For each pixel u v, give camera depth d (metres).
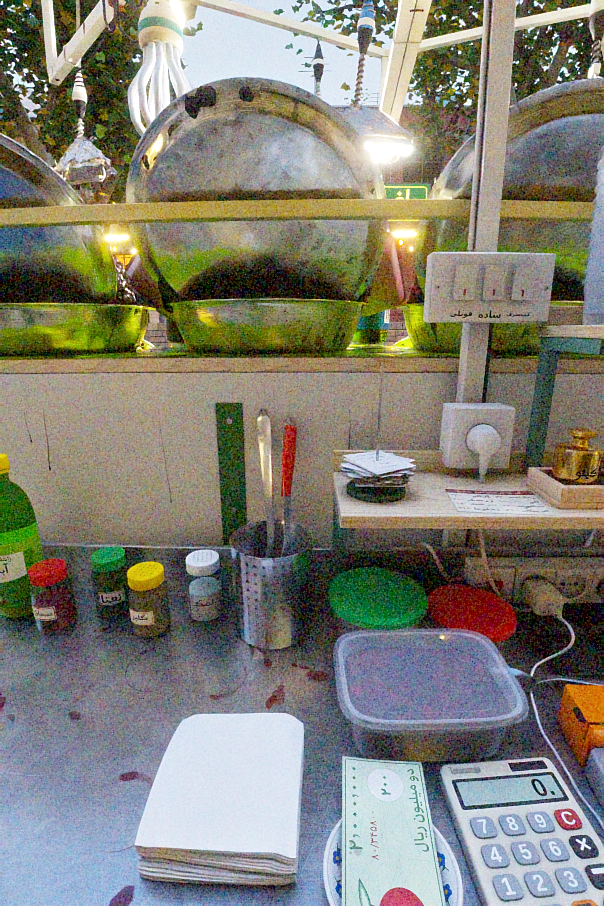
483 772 0.369
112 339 0.773
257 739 0.379
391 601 0.535
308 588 0.553
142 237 0.635
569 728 0.407
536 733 0.422
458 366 0.612
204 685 0.488
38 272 0.676
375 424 0.639
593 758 0.366
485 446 0.531
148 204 0.570
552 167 0.544
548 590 0.559
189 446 0.656
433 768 0.390
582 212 0.556
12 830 0.334
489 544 0.686
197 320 0.696
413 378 0.619
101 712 0.450
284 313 0.659
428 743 0.385
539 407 0.547
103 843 0.328
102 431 0.654
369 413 0.635
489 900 0.279
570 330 0.476
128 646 0.549
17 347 0.697
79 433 0.656
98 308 0.726
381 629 0.487
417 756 0.391
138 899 0.292
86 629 0.580
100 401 0.641
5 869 0.307
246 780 0.343
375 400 0.629
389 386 0.623
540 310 0.524
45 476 0.677
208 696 0.473
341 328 0.727
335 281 0.682
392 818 0.327
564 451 0.479
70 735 0.422
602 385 0.613
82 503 0.687
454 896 0.280
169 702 0.465
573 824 0.322
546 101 0.499
